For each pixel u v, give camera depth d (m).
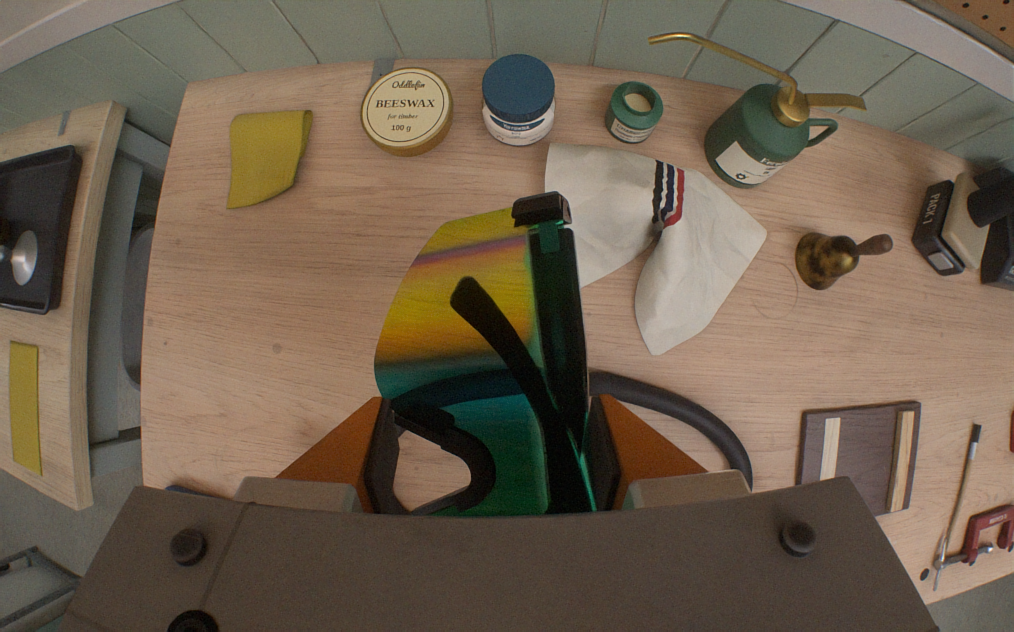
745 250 0.410
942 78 0.282
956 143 0.381
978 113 0.304
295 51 0.418
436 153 0.435
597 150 0.390
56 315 0.457
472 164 0.433
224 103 0.452
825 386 0.405
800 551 0.052
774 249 0.414
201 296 0.443
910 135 0.403
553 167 0.394
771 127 0.325
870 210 0.409
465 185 0.432
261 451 0.431
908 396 0.397
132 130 0.550
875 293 0.405
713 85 0.424
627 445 0.099
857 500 0.059
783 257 0.413
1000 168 0.345
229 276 0.441
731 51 0.239
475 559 0.057
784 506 0.061
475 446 0.106
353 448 0.098
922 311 0.400
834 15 0.266
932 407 0.394
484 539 0.059
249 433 0.433
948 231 0.343
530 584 0.053
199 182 0.449
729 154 0.379
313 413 0.430
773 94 0.323
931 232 0.370
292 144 0.427
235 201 0.437
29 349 0.455
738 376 0.411
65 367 0.452
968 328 0.394
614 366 0.418
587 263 0.417
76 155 0.447
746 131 0.339
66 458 0.447
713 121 0.422
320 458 0.095
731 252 0.409
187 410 0.438
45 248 0.459
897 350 0.400
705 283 0.398
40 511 1.400
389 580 0.053
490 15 0.367
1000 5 0.154
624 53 0.400
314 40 0.400
